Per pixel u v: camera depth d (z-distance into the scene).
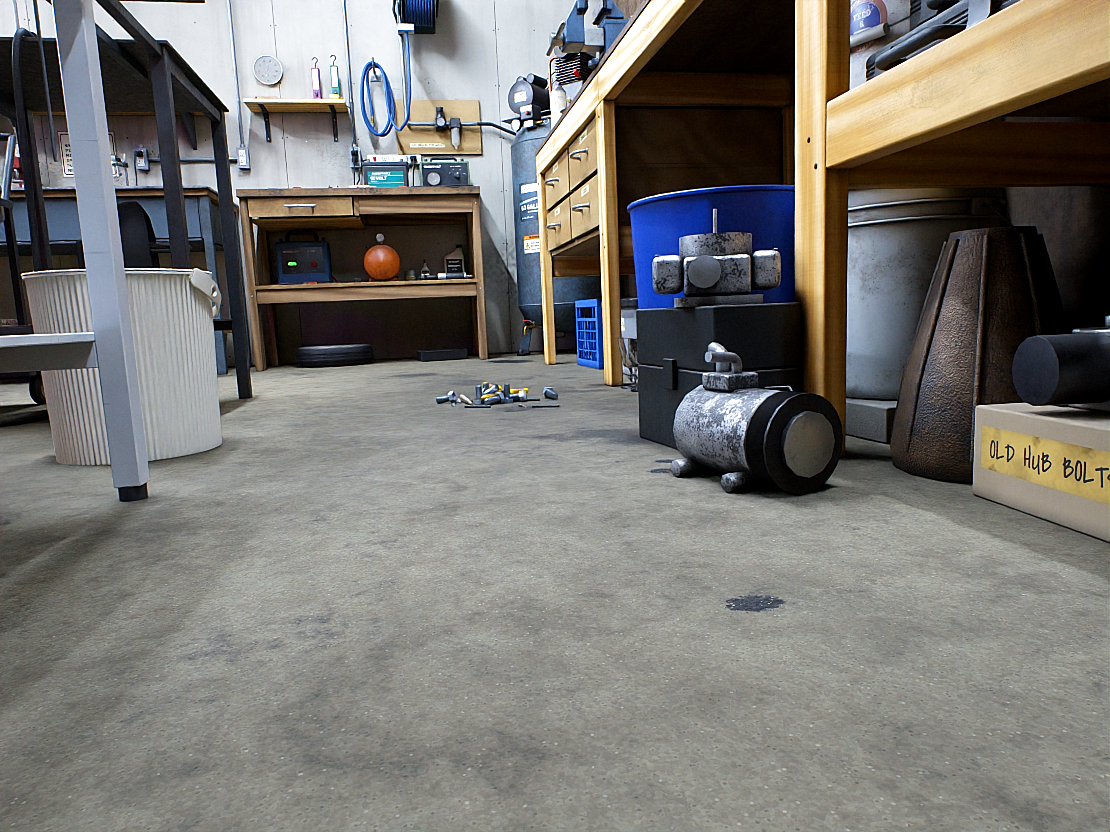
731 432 0.928
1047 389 0.745
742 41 2.002
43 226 2.254
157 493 1.062
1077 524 0.717
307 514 0.910
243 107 4.139
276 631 0.566
